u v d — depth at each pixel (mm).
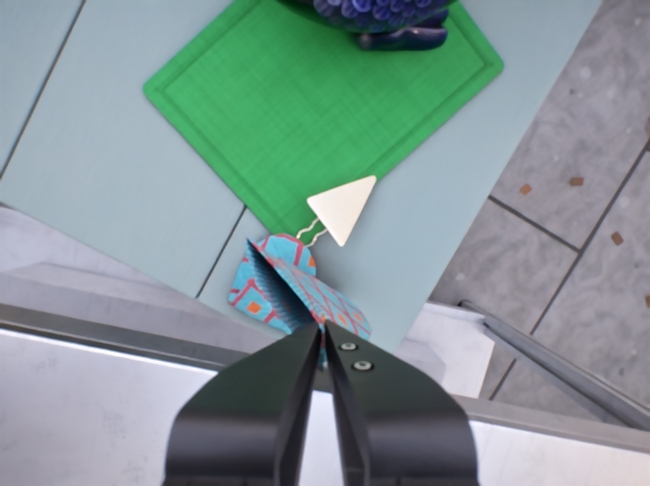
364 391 78
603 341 988
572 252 948
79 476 294
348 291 279
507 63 266
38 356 280
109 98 250
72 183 255
